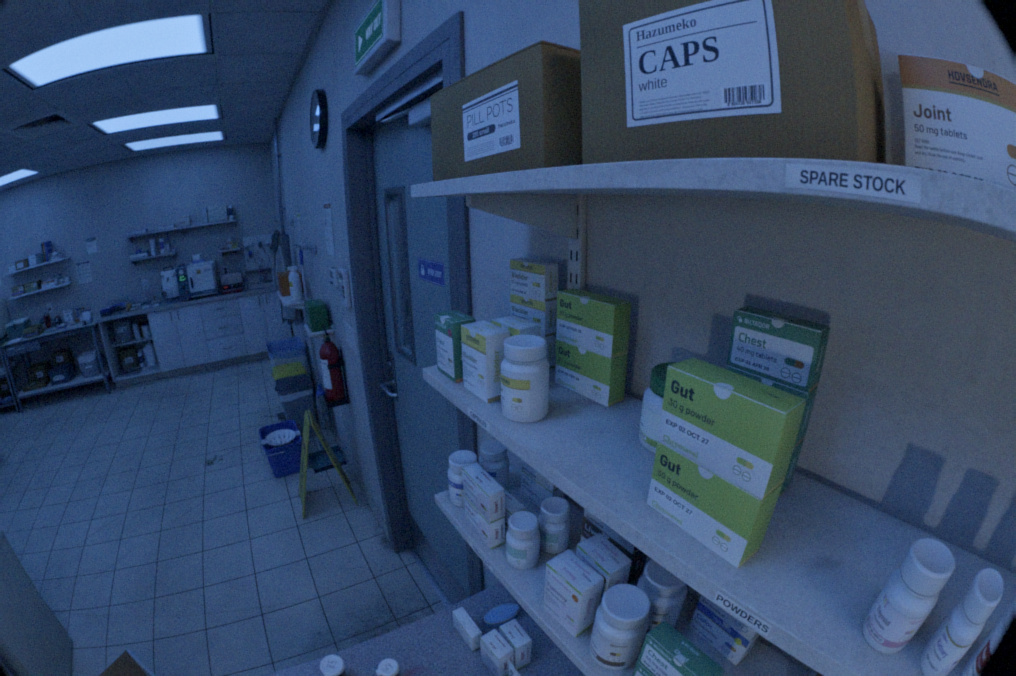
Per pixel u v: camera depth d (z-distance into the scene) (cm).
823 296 32.8
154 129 309.0
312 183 237.8
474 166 46.3
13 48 72.4
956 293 21.9
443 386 59.7
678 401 29.9
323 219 220.5
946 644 11.0
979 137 12.5
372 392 186.4
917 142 16.7
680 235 45.4
